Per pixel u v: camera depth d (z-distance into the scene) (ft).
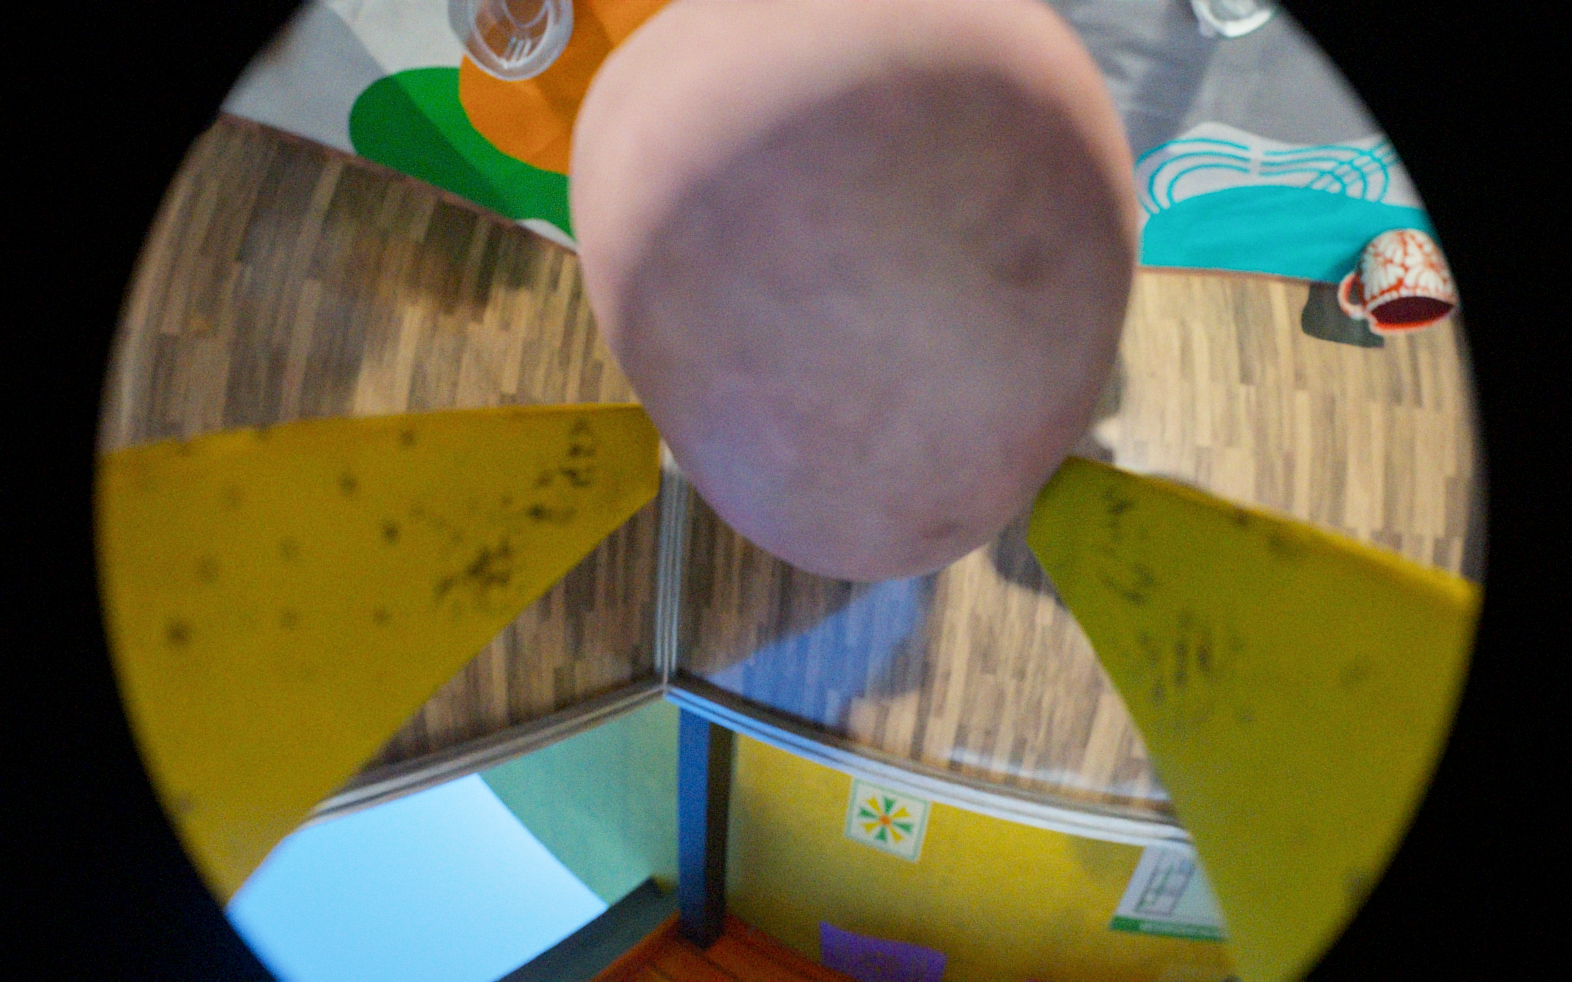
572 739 3.915
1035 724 1.444
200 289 0.535
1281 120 0.452
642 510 2.158
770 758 2.722
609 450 0.198
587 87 0.758
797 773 2.616
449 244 1.182
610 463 0.200
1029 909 1.822
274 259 0.705
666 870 3.258
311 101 0.525
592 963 2.205
